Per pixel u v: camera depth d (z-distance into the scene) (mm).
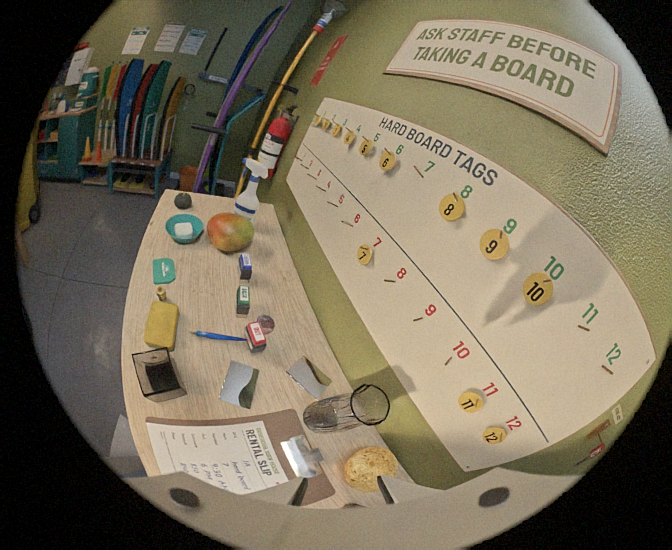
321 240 528
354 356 414
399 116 354
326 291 517
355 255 421
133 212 1199
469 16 205
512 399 151
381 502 147
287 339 441
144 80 755
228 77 1524
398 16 369
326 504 128
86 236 664
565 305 134
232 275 502
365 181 416
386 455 220
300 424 279
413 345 292
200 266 459
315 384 371
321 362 432
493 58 194
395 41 381
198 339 316
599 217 112
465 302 239
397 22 373
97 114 667
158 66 751
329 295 506
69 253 448
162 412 149
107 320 532
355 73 510
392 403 315
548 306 152
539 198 172
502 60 183
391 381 327
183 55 1027
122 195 1200
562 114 132
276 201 892
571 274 134
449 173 273
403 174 341
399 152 350
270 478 149
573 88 103
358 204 427
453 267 260
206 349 311
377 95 426
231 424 214
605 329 80
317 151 598
